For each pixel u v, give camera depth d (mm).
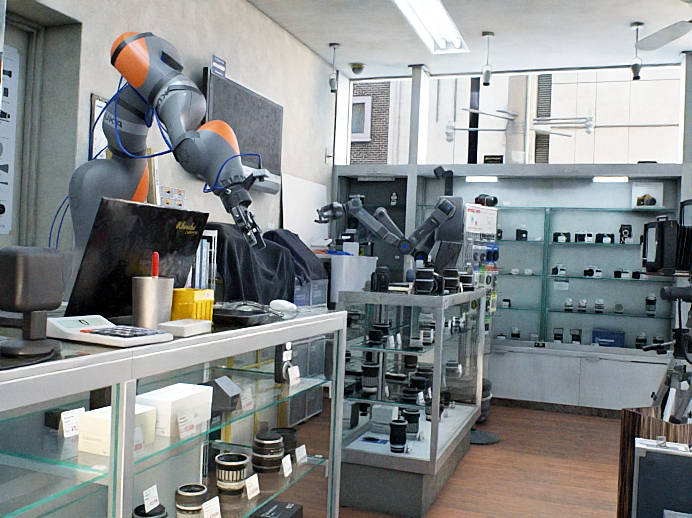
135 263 1224
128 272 1215
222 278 3414
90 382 882
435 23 4506
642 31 4262
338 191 5511
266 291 3599
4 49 2715
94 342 985
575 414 4854
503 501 3013
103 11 2883
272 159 4243
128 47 1864
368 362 2979
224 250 3228
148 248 1243
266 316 1389
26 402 781
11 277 840
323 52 5029
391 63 5239
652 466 2044
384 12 4152
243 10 4019
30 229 2822
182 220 1308
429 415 3448
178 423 1162
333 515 1788
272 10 4196
